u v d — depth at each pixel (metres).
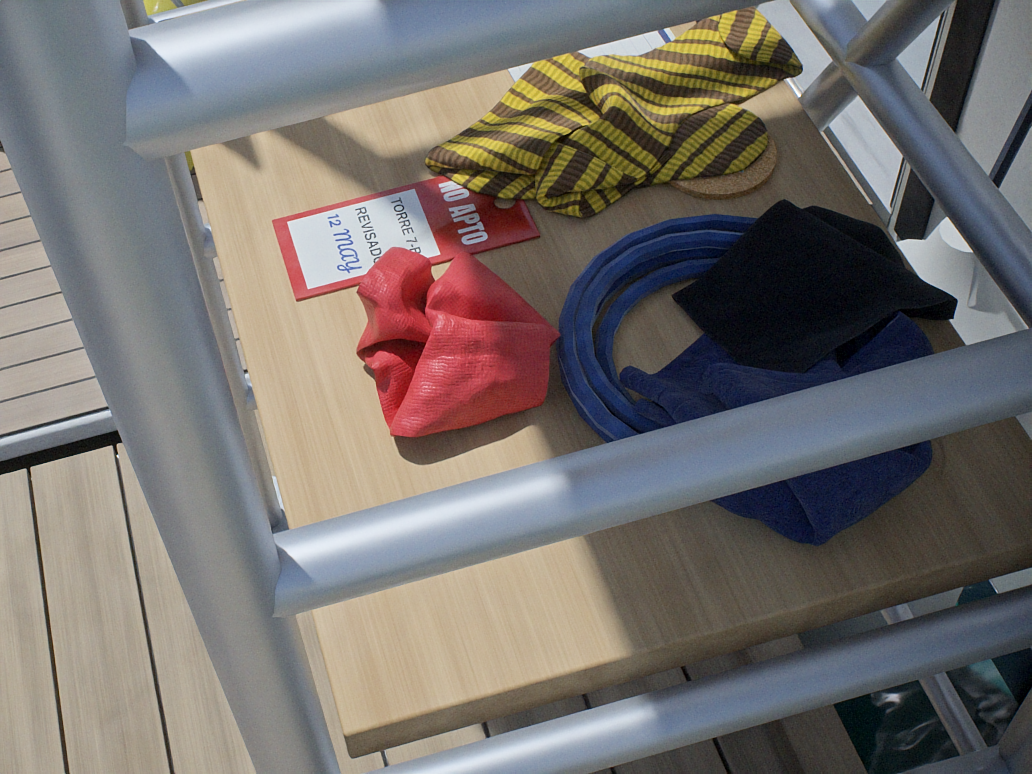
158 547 2.099
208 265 1.648
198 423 0.536
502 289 1.030
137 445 0.546
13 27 0.385
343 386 1.064
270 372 1.080
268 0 0.436
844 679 0.904
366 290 1.012
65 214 0.443
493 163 1.157
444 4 0.427
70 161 0.424
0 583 2.094
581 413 1.012
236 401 1.840
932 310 1.029
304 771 0.792
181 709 1.936
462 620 0.934
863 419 0.670
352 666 0.923
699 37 1.237
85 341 0.505
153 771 1.886
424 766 0.899
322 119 1.247
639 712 0.902
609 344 1.043
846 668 0.906
